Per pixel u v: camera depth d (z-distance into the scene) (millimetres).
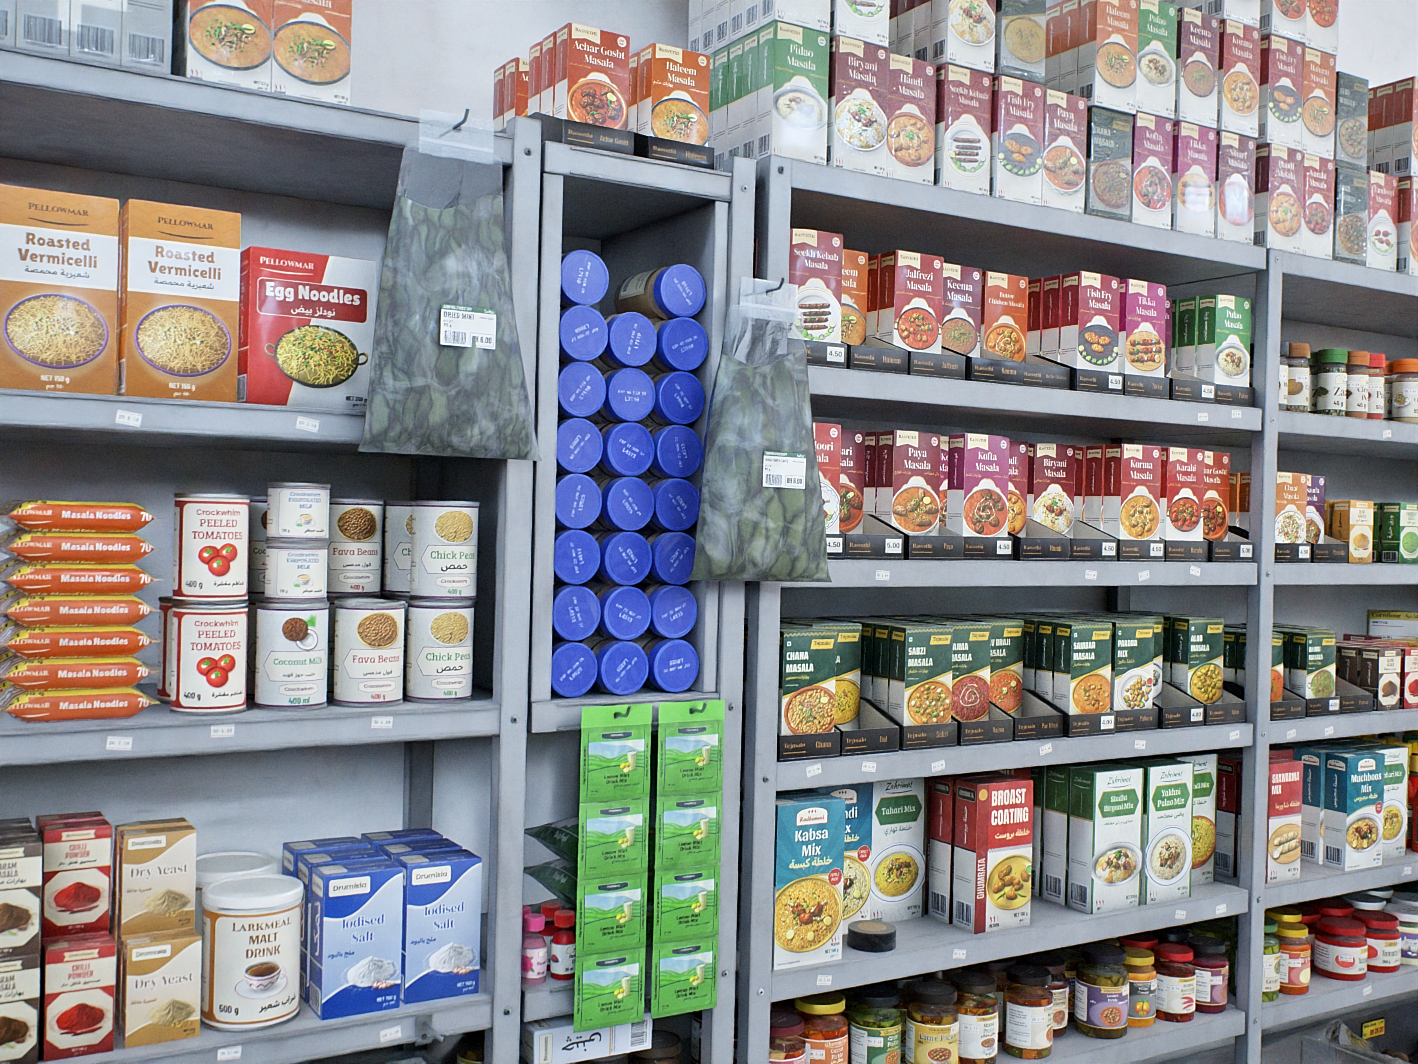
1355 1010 2849
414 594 1524
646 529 1701
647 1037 1666
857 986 1913
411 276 1387
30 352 1306
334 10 1433
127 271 1341
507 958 1535
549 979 1591
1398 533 2392
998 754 1907
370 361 1472
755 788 1699
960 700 1936
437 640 1512
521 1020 1632
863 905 1911
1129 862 2061
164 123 1387
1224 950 2186
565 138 1573
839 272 1772
